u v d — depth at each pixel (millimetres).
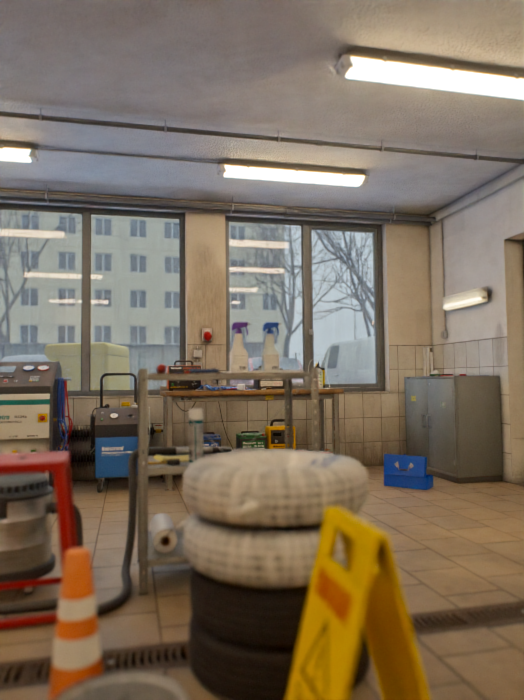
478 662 1742
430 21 2722
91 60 3021
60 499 1660
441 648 1835
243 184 4965
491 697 1551
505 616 2076
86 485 4783
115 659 1790
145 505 2346
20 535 2300
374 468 5515
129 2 2562
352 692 1584
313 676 1177
